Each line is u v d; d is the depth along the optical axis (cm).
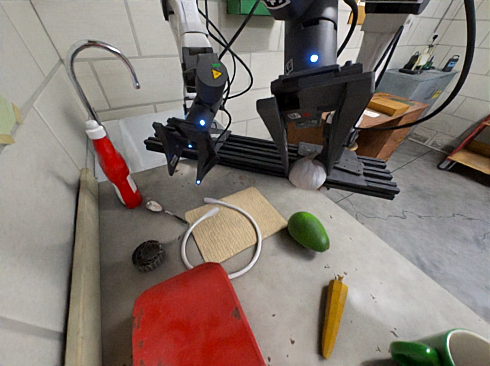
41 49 59.9
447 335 22.4
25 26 53.9
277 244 41.4
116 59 87.0
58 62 73.7
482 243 145.8
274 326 30.3
